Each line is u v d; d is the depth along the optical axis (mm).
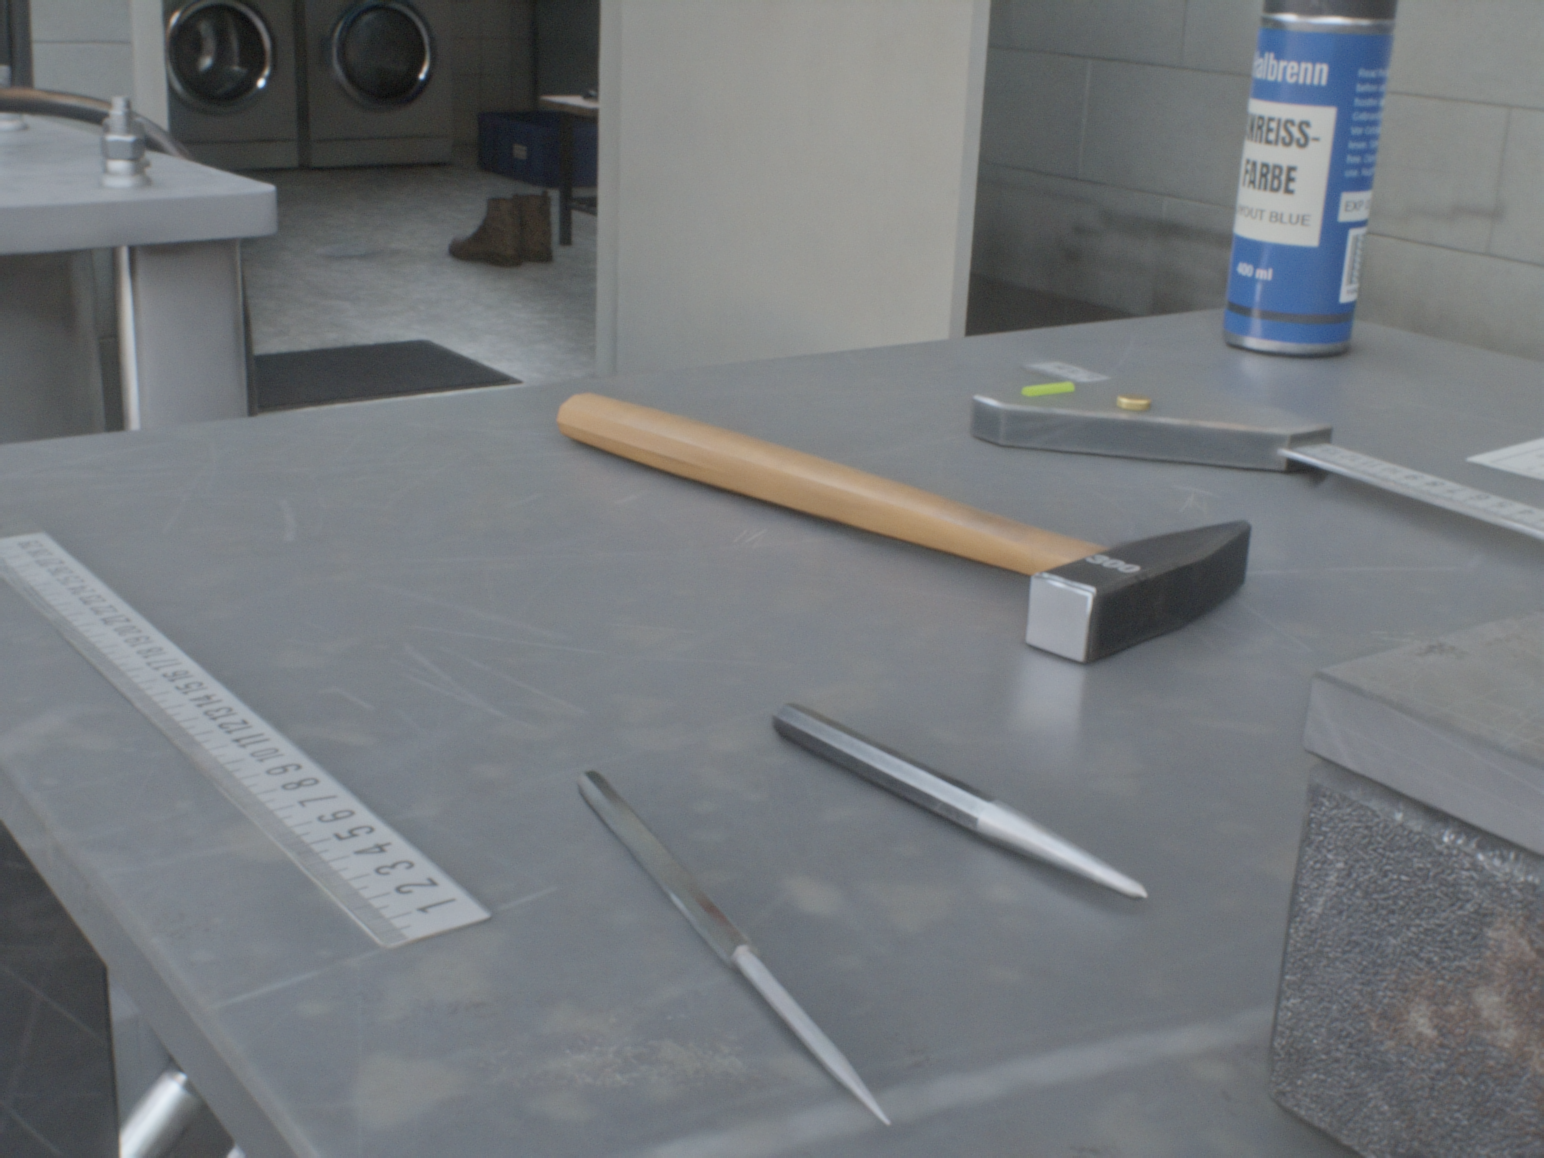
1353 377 946
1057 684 545
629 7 3771
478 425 787
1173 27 3818
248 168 7295
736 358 3716
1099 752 501
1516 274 3290
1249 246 979
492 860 430
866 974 391
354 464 725
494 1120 338
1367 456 802
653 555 638
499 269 5608
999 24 4215
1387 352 1007
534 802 459
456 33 8247
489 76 8393
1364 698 317
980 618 594
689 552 643
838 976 389
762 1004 378
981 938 406
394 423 785
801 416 825
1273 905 426
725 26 3565
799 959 395
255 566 611
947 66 3164
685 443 712
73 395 1117
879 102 3298
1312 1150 340
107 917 409
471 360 4466
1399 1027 322
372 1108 340
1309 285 968
